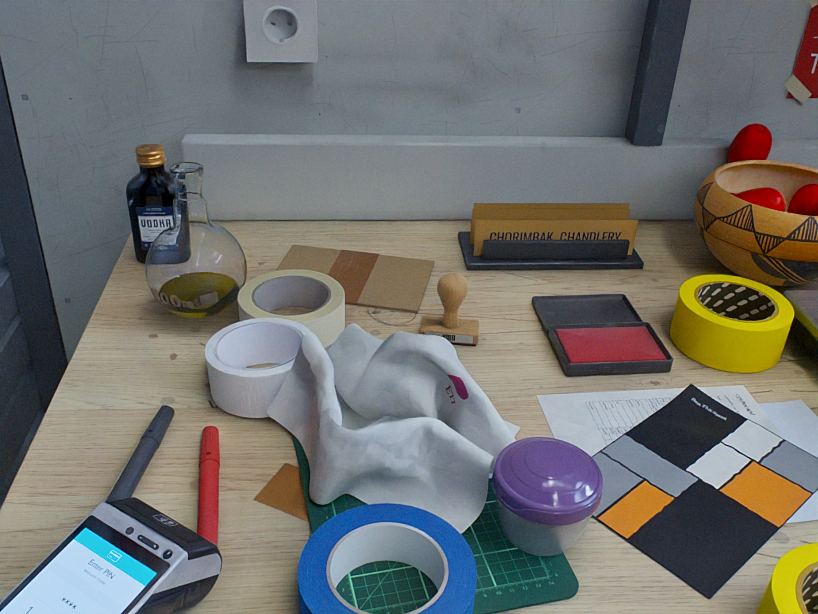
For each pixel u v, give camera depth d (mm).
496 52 1045
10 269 1147
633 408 764
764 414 762
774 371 826
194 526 621
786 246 893
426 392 664
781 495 669
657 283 976
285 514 635
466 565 547
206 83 1036
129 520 548
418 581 580
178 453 690
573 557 608
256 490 656
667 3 970
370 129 1085
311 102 1059
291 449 699
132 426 717
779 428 746
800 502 663
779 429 745
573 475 576
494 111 1086
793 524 645
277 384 715
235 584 576
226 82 1037
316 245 1027
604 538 625
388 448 615
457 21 1021
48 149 1063
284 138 1039
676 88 1089
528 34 1036
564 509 559
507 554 604
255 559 596
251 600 565
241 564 591
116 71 1019
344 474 619
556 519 561
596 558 608
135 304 891
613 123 1108
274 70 1034
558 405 764
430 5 1008
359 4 1001
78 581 517
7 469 1136
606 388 791
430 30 1024
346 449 608
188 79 1031
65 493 645
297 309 895
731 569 602
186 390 764
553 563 598
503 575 587
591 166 1078
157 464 677
